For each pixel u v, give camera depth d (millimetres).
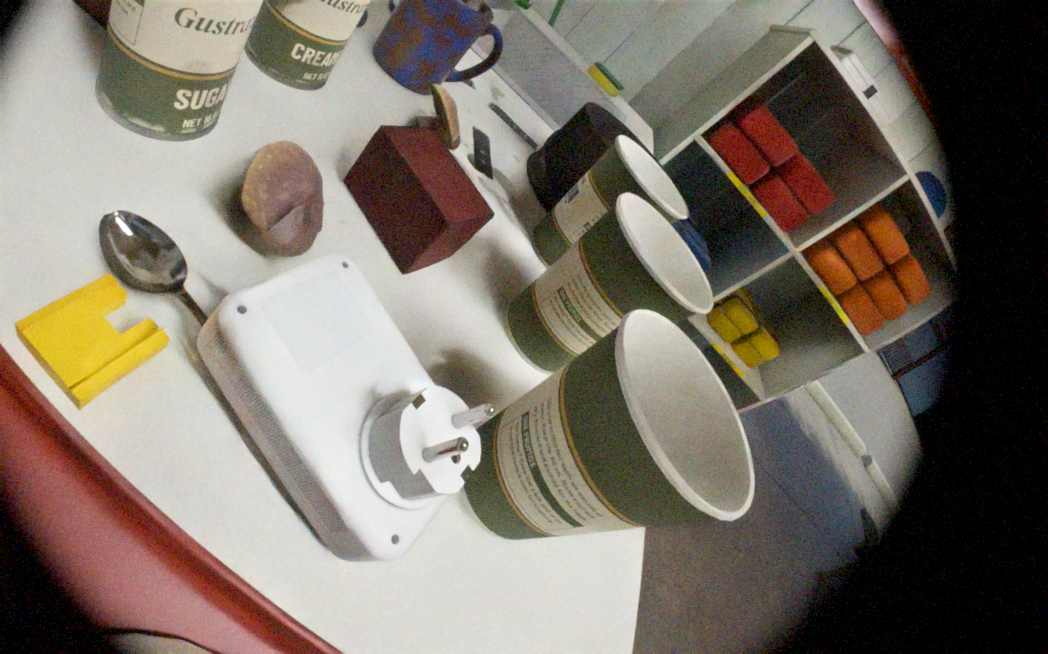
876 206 1258
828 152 1583
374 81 388
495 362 277
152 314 169
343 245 255
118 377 145
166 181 206
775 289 1945
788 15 1439
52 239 158
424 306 267
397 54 392
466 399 245
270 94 291
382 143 256
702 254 1565
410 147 260
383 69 405
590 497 155
